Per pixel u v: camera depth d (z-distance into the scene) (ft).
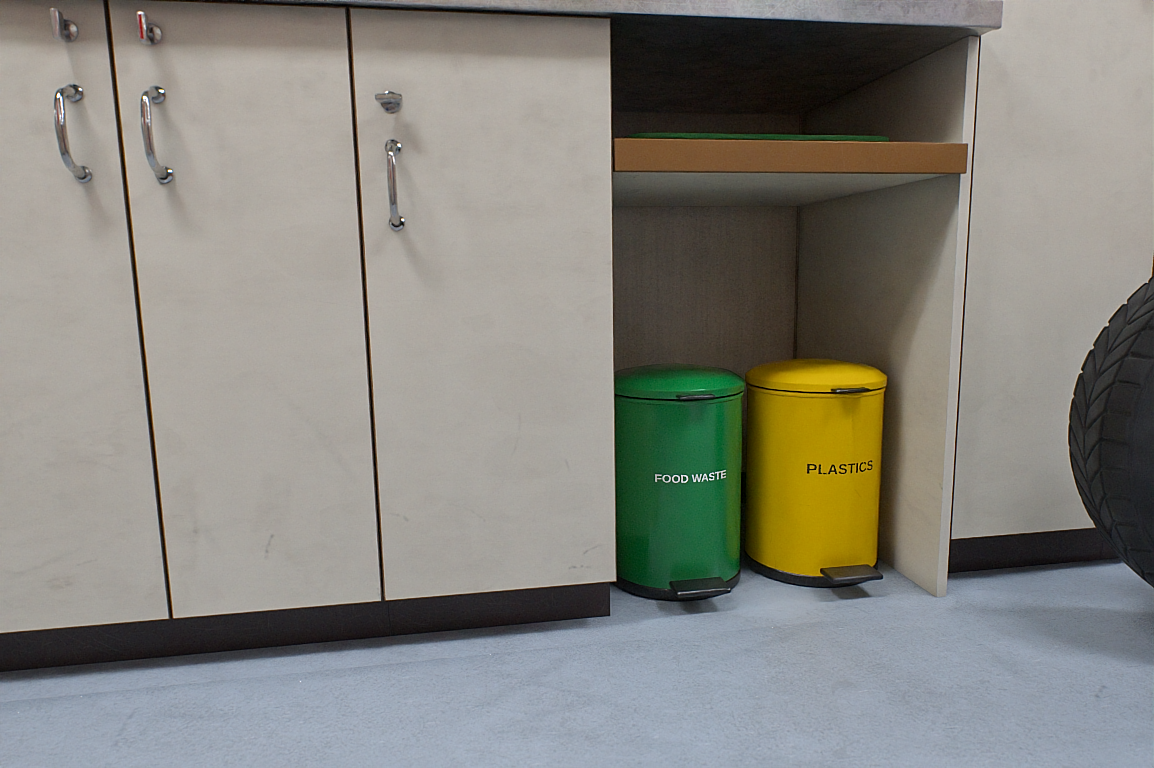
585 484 3.504
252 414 3.209
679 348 5.434
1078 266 3.969
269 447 3.241
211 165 3.041
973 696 3.061
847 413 3.985
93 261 3.021
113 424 3.122
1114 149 3.904
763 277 5.462
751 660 3.374
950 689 3.115
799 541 4.124
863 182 4.009
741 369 5.537
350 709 3.042
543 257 3.318
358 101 3.099
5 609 3.158
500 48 3.161
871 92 4.415
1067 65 3.791
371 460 3.322
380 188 3.162
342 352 3.234
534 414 3.415
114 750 2.801
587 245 3.343
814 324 5.252
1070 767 2.616
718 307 5.438
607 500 3.533
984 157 3.789
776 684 3.174
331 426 3.272
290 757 2.742
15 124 2.905
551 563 3.533
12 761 2.746
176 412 3.157
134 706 3.089
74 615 3.208
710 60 3.908
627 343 5.364
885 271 4.345
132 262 3.048
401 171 3.166
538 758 2.713
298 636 3.581
